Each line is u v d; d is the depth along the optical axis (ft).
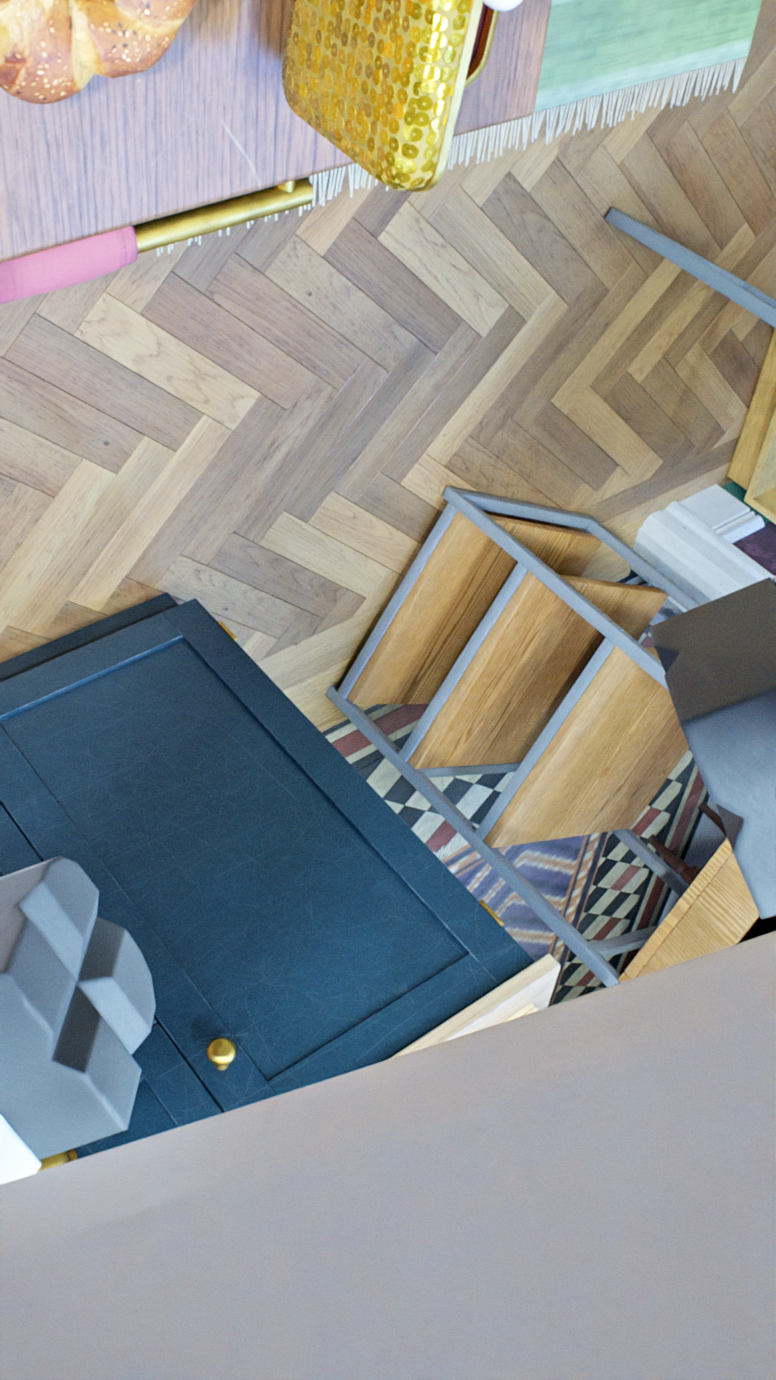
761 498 10.132
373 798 6.198
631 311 8.252
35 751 6.262
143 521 6.808
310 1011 5.468
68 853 5.862
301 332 6.662
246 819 6.094
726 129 7.708
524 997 5.581
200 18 1.933
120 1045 0.367
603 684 7.511
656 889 15.676
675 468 9.795
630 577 10.420
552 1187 0.166
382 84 1.749
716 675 0.300
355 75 1.792
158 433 6.498
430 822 10.934
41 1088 0.348
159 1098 5.137
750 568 9.665
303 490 7.416
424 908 5.846
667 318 8.537
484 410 7.967
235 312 6.319
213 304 6.208
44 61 1.706
